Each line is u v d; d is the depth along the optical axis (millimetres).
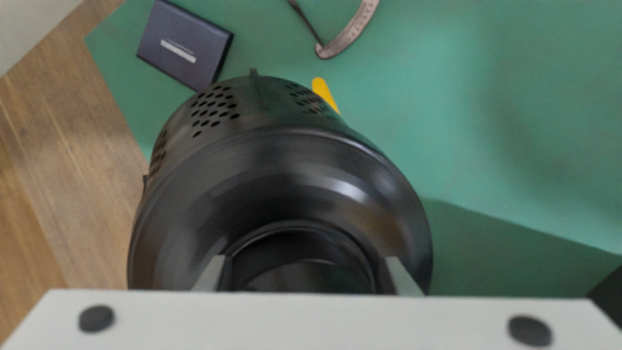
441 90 343
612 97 299
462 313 88
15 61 660
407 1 353
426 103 348
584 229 307
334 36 377
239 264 173
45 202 528
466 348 79
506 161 326
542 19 315
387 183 190
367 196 185
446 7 341
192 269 181
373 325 86
